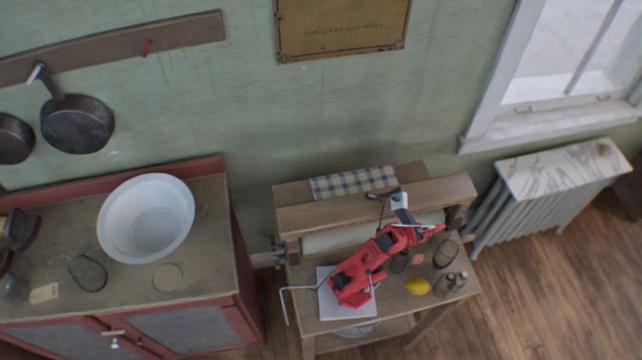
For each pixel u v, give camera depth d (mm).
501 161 1567
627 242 1991
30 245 1094
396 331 1584
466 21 1007
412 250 1076
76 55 825
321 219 950
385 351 1723
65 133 964
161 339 1340
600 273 1887
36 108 935
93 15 780
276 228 1720
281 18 896
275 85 1071
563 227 2003
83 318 1029
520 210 1673
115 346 1217
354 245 1113
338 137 1306
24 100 904
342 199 984
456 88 1223
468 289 1015
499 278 1917
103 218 1048
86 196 1206
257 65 1003
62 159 1109
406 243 853
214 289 1020
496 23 1028
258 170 1361
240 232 1590
